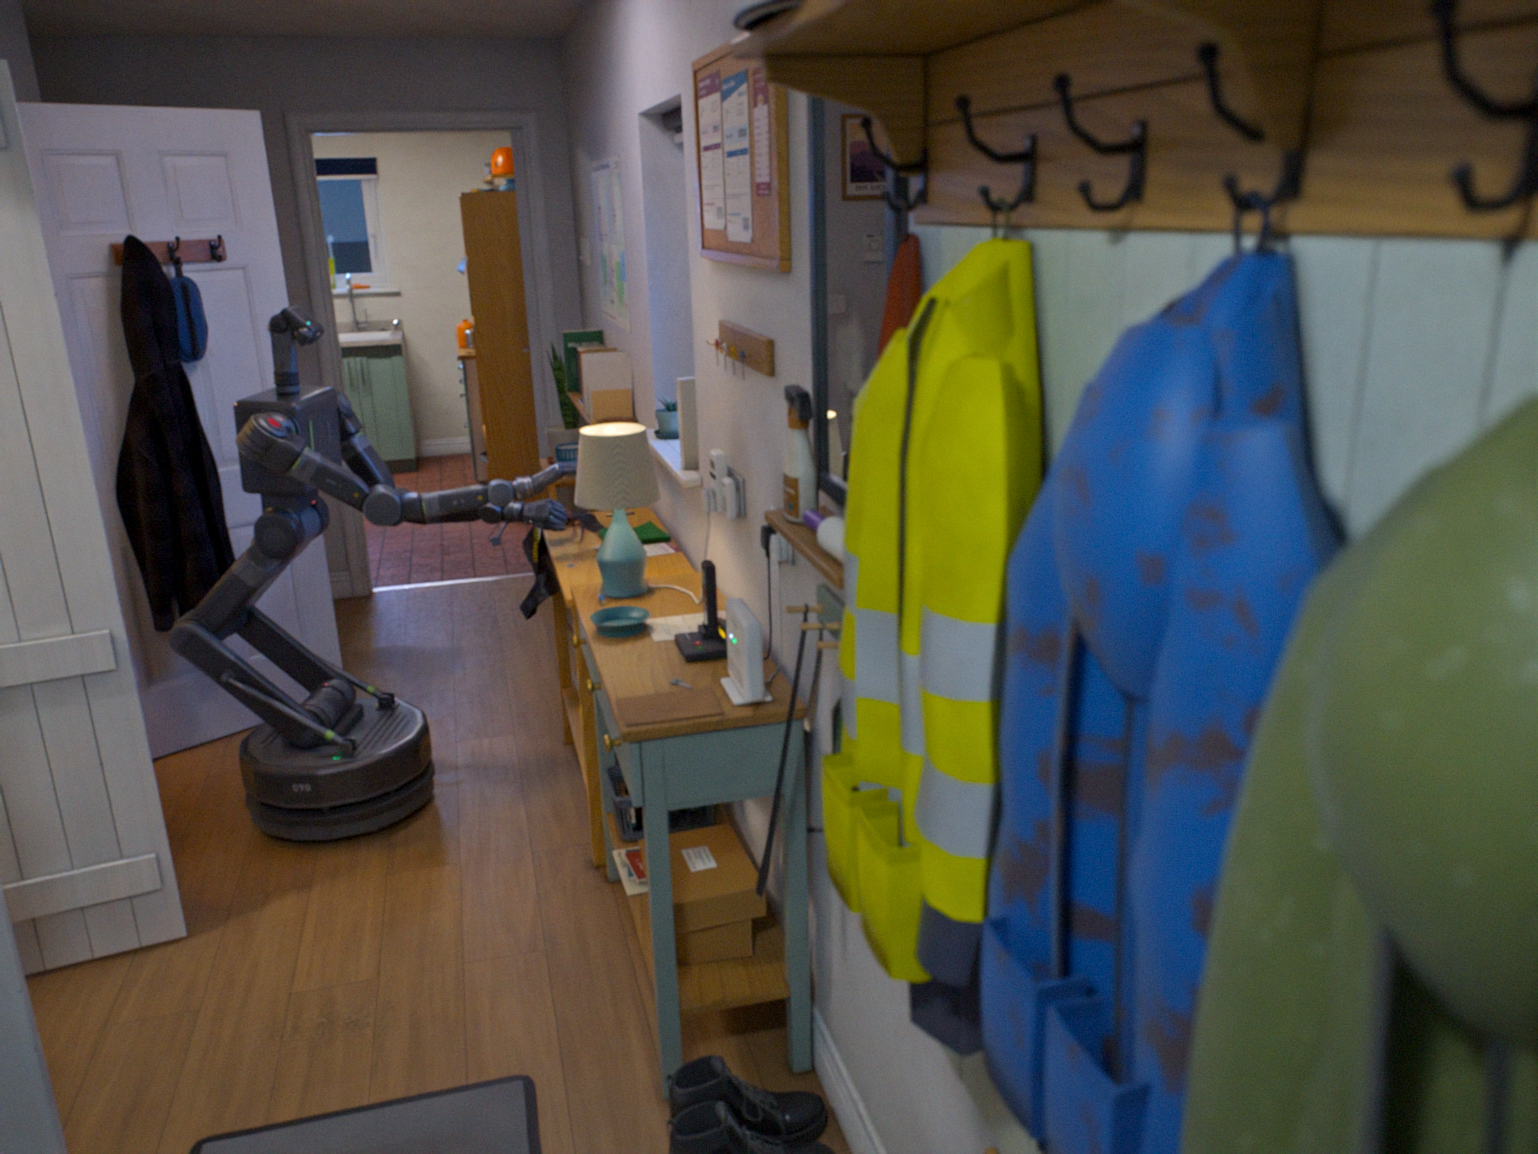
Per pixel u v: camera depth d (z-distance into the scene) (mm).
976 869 1167
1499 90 652
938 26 1157
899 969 1263
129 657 2746
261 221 3881
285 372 3184
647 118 3440
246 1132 2341
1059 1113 945
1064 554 868
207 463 3710
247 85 4892
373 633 5086
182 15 4297
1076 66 1071
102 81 4766
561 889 3137
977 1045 1301
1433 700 468
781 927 2713
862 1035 2153
